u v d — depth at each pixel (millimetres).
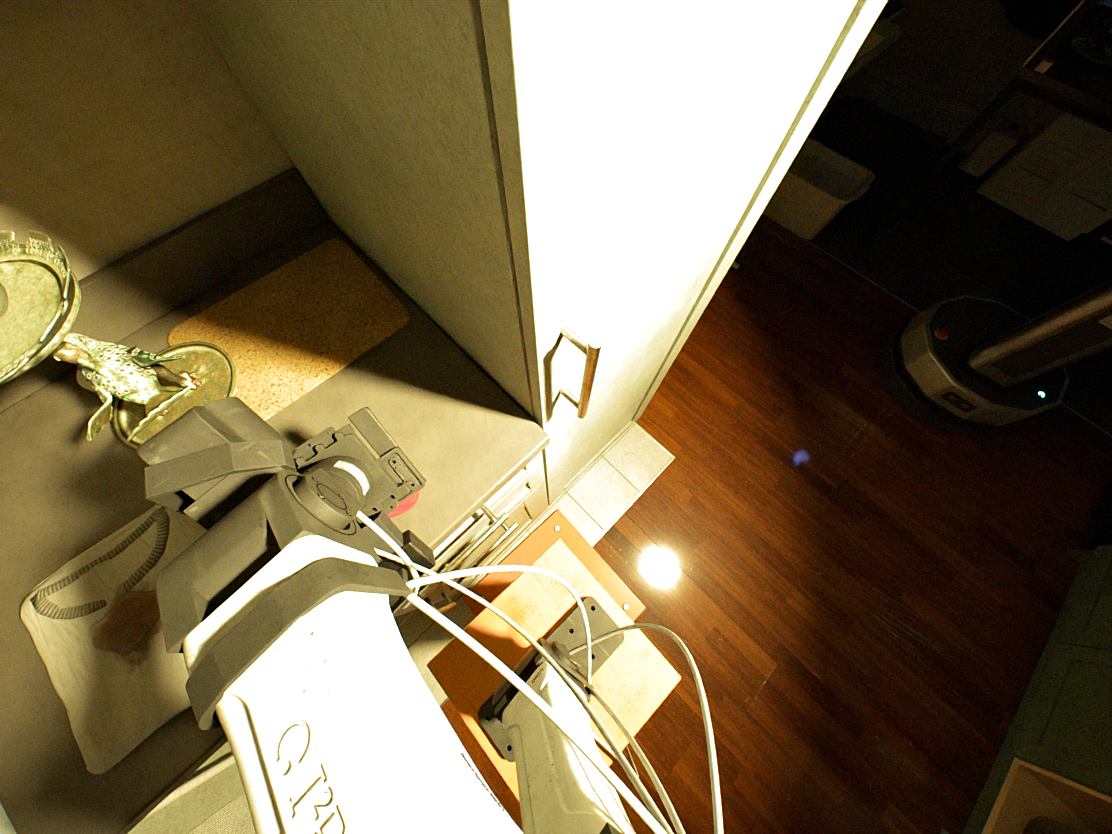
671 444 1471
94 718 373
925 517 1372
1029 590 1279
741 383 1576
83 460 490
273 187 568
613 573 1279
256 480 218
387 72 204
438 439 506
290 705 124
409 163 263
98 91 404
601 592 505
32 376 513
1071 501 1398
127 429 491
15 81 363
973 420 1348
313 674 130
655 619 1239
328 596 147
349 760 113
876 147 2172
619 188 264
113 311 530
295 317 575
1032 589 1280
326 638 137
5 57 351
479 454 499
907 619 1244
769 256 1847
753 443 1476
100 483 479
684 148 291
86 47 380
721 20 218
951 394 1320
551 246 240
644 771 1087
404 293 614
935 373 1338
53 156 412
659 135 255
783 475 1428
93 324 524
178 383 495
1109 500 1395
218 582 163
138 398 428
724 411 1527
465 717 451
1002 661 1198
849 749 1109
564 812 191
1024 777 1000
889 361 1514
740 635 1223
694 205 386
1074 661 1073
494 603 499
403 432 510
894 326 1696
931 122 2186
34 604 407
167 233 525
